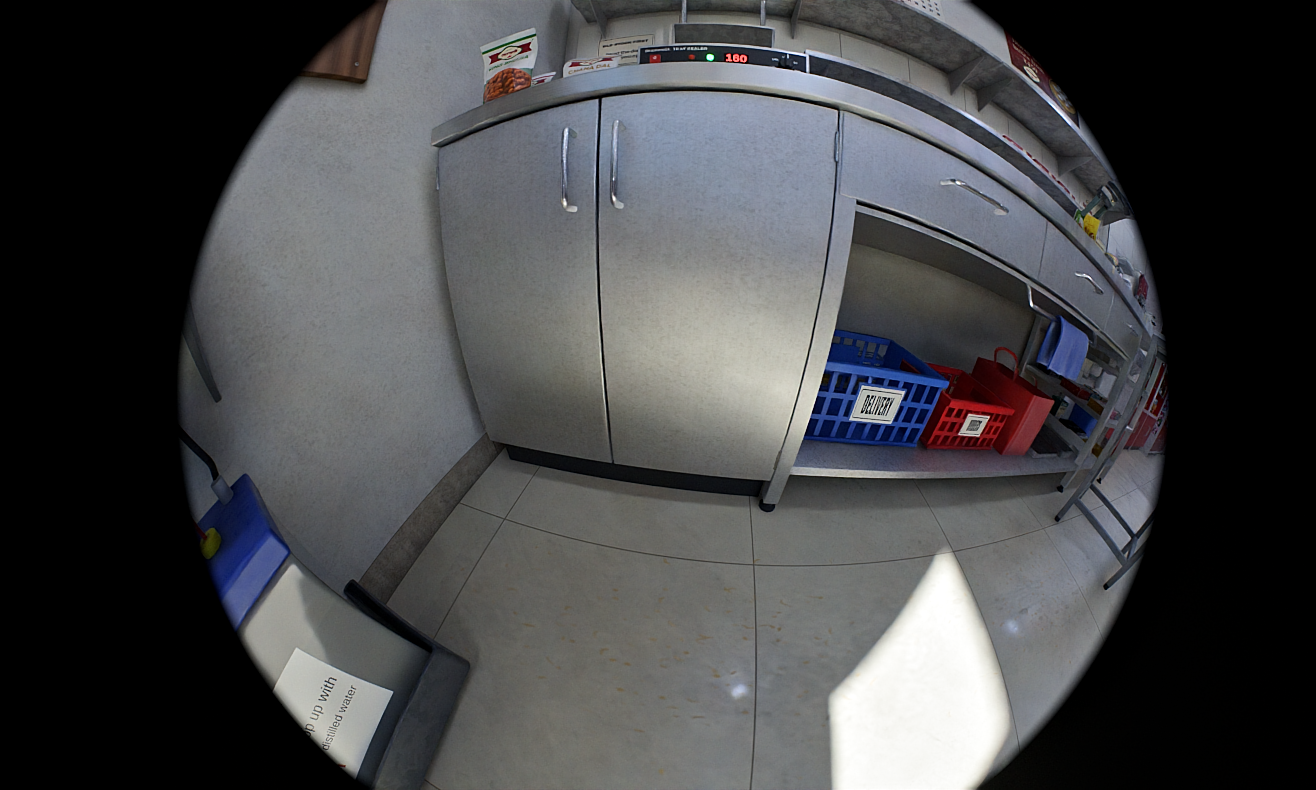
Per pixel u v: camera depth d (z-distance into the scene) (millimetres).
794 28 416
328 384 268
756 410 528
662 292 444
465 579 445
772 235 375
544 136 324
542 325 500
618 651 379
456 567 463
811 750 204
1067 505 380
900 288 884
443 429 569
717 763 208
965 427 576
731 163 329
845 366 553
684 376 514
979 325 854
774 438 554
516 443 672
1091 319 227
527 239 420
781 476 606
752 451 577
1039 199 178
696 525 636
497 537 554
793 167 316
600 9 414
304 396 222
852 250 859
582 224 401
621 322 479
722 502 699
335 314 264
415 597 371
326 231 202
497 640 354
